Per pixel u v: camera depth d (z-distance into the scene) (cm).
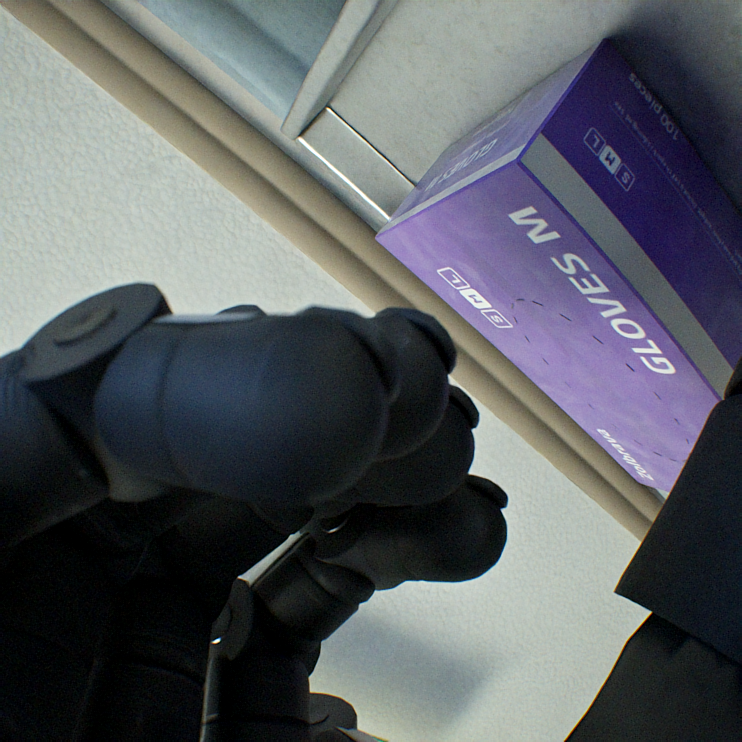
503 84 19.6
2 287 31.0
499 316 23.9
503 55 18.2
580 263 15.8
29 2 29.6
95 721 6.4
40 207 31.5
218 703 8.7
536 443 45.2
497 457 44.6
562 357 23.1
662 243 15.5
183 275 35.2
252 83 34.3
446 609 43.8
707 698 10.1
